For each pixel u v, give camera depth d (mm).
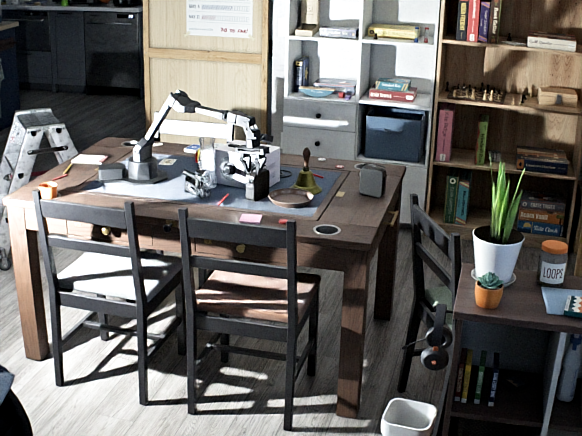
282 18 5117
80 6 7910
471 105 5001
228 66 5468
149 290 3180
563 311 2373
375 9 4934
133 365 3534
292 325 2996
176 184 3453
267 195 3335
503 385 2675
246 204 3254
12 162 4426
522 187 5099
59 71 8220
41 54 8194
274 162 3452
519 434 2797
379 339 3818
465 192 4868
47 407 3200
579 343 2540
